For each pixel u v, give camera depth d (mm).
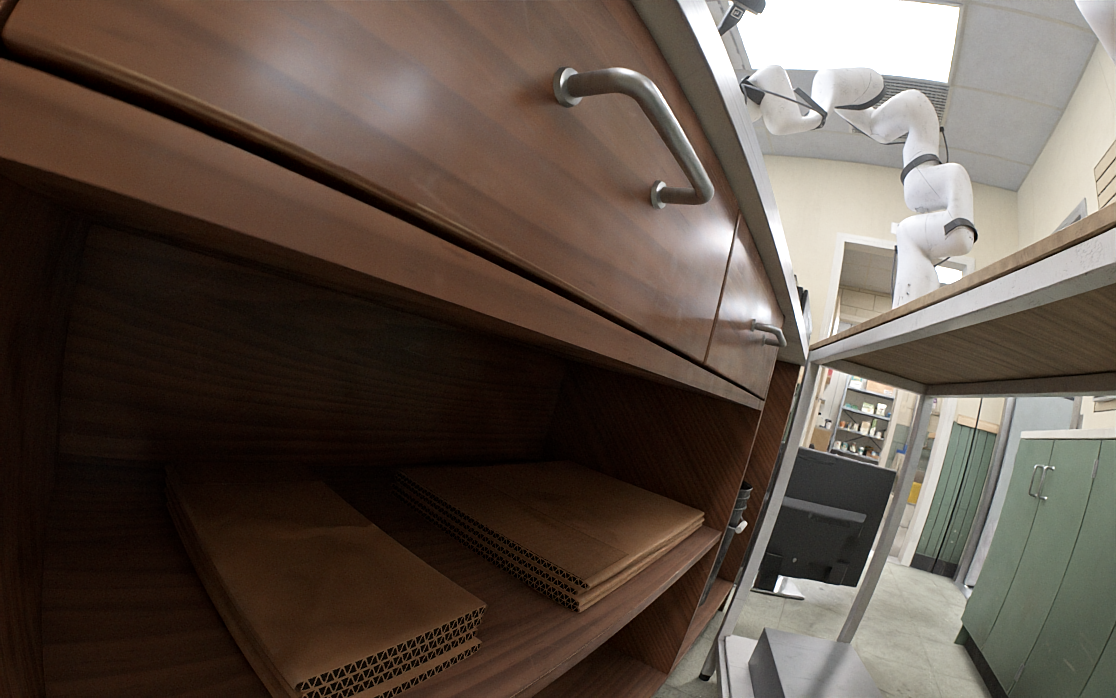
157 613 173
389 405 626
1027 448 1097
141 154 56
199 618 193
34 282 109
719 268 369
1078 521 659
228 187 75
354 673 185
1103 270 151
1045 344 350
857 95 700
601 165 192
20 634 62
